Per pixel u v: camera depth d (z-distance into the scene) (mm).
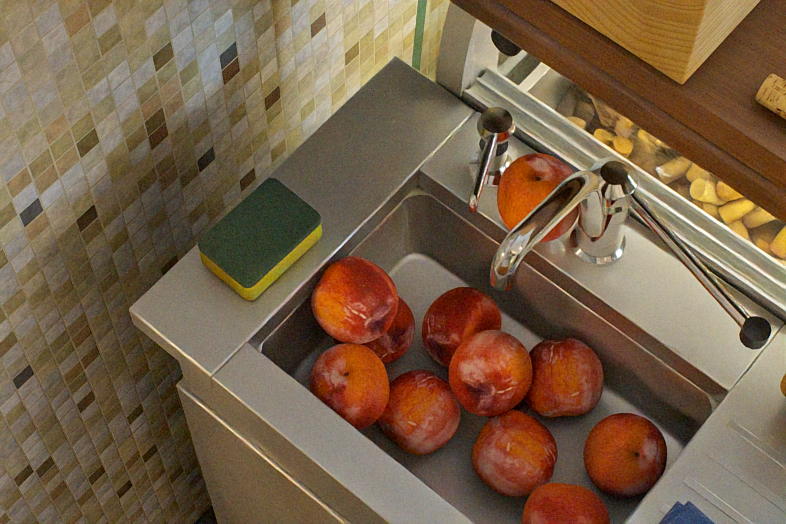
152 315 1284
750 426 1236
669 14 983
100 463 1734
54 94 1213
